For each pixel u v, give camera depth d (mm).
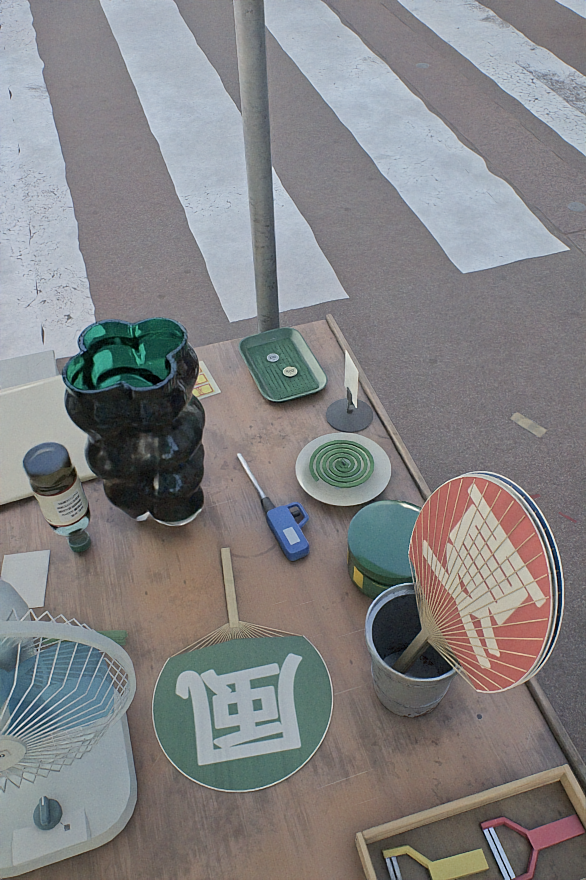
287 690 1002
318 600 1097
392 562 1049
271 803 910
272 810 905
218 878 858
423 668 1016
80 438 1315
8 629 634
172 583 1123
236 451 1300
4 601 762
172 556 1155
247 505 1219
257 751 949
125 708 790
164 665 1030
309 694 997
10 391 1403
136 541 1176
